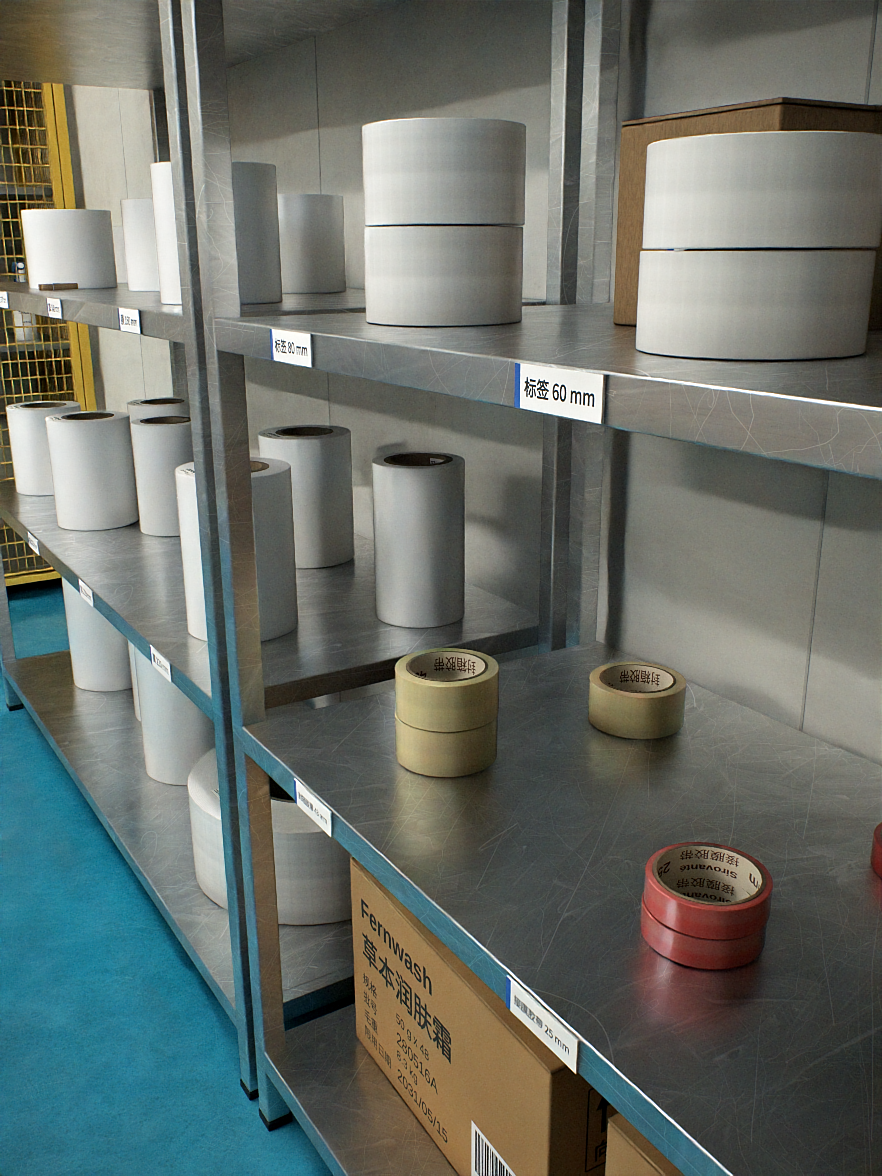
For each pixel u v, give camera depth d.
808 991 0.752
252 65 2.094
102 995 1.593
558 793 1.028
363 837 0.953
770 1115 0.645
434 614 1.475
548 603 1.458
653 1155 0.843
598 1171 0.999
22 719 2.535
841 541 1.115
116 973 1.641
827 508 1.123
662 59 1.210
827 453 0.467
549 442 1.397
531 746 1.125
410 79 1.641
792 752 1.108
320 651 1.395
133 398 3.119
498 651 1.462
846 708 1.145
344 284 1.681
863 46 1.001
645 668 1.206
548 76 1.376
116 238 2.198
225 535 1.118
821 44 1.038
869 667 1.111
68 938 1.726
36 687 2.407
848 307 0.623
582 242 1.279
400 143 0.874
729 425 0.511
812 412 0.470
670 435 0.546
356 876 1.247
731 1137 0.629
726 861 0.833
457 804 1.008
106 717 2.250
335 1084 1.257
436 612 1.475
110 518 2.008
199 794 1.614
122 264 2.206
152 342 2.889
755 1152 0.619
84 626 2.339
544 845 0.938
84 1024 1.534
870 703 1.118
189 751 1.942
